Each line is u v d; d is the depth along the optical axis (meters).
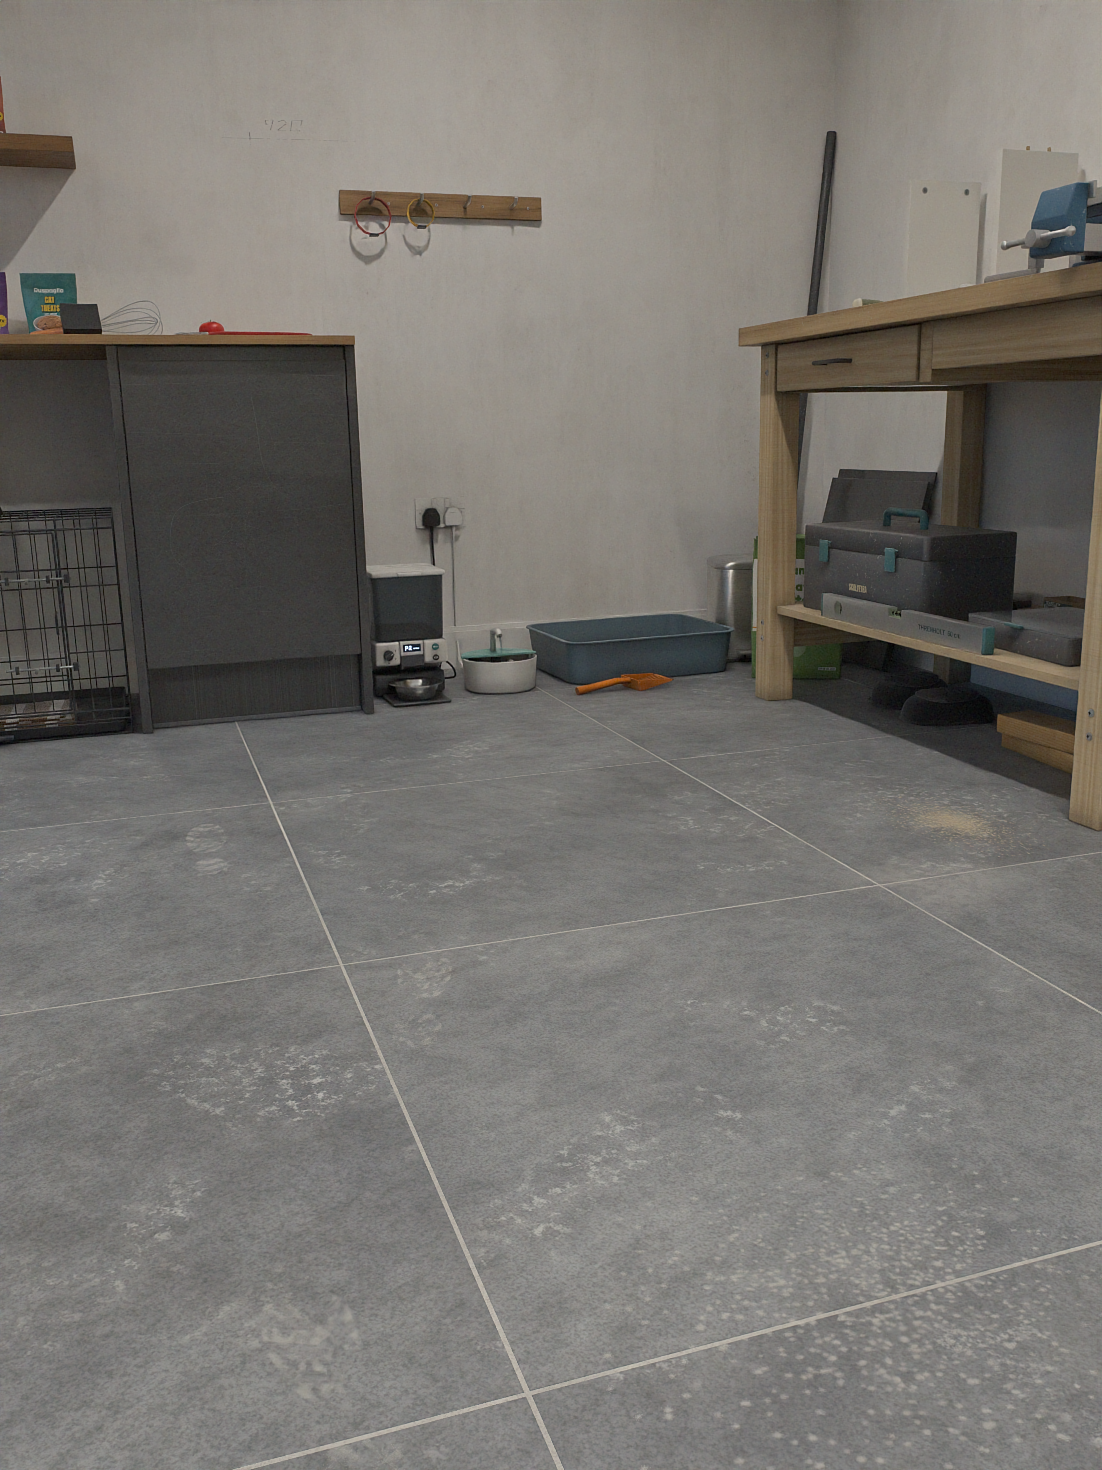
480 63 3.400
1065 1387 0.894
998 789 2.363
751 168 3.702
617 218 3.607
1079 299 2.048
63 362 3.231
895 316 2.443
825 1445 0.847
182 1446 0.858
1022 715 2.620
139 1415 0.886
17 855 2.101
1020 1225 1.076
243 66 3.219
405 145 3.383
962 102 3.194
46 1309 0.996
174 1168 1.186
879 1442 0.849
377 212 3.381
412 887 1.913
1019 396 3.095
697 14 3.557
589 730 2.900
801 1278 1.014
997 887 1.863
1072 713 2.970
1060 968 1.581
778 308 3.821
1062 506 2.988
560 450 3.697
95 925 1.789
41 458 3.261
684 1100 1.288
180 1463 0.844
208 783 2.519
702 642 3.507
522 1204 1.120
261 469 2.917
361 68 3.309
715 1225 1.084
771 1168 1.166
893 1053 1.376
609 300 3.650
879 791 2.366
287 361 2.885
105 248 3.206
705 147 3.645
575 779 2.492
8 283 3.154
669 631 3.869
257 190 3.291
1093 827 2.115
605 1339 0.951
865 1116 1.251
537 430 3.663
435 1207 1.118
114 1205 1.131
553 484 3.712
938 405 3.401
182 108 3.195
